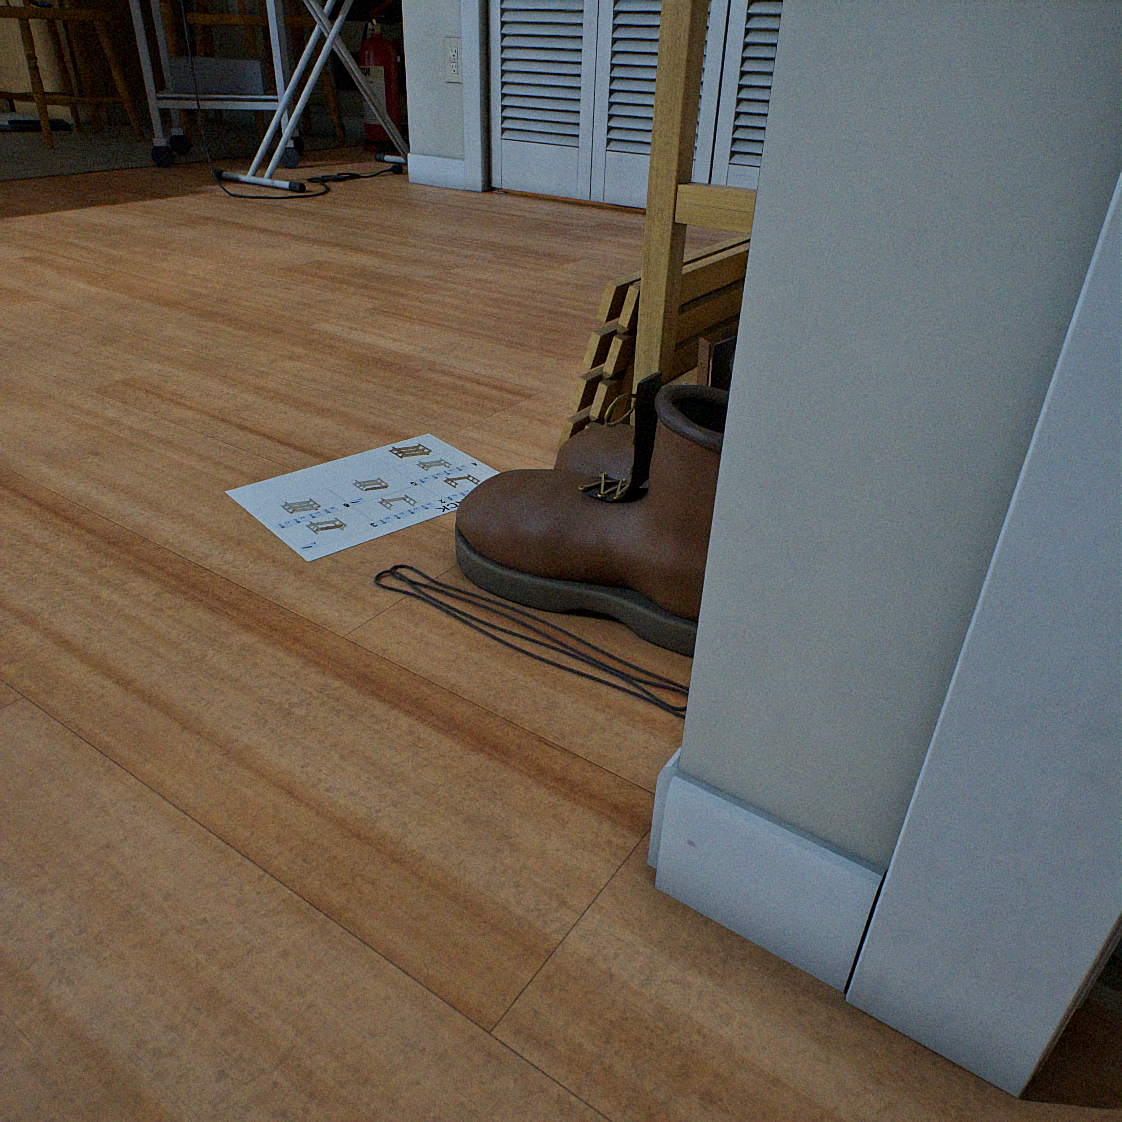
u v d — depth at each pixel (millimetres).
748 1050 435
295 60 3771
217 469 979
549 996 456
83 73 3654
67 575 784
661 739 625
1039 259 285
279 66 2862
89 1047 426
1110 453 281
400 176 2939
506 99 2569
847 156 304
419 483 963
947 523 338
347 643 711
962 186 288
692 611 687
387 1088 414
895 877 404
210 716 631
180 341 1364
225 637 713
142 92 4092
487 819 557
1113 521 289
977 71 273
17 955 467
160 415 1107
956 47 274
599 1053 431
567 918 496
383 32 3593
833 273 323
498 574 761
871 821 419
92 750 598
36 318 1444
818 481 361
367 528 873
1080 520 295
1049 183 275
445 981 461
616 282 915
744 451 375
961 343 308
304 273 1759
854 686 393
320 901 501
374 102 2929
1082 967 367
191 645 702
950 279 302
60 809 553
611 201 2503
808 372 345
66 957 466
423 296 1635
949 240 297
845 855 433
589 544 715
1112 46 253
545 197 2656
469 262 1885
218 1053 425
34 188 2520
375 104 2937
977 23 268
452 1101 410
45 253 1839
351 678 673
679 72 780
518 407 1168
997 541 330
